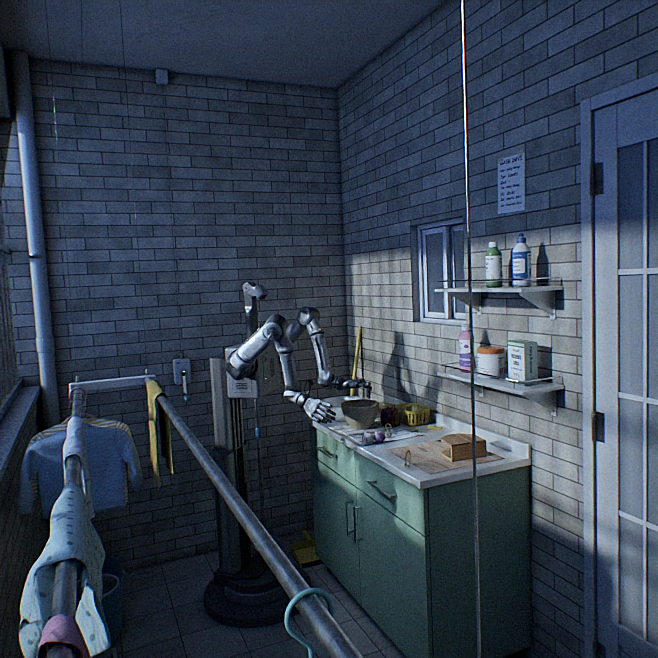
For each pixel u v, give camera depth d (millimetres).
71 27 2526
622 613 1867
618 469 1830
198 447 1216
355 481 2528
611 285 1798
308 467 3578
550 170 1982
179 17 2478
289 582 660
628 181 1727
